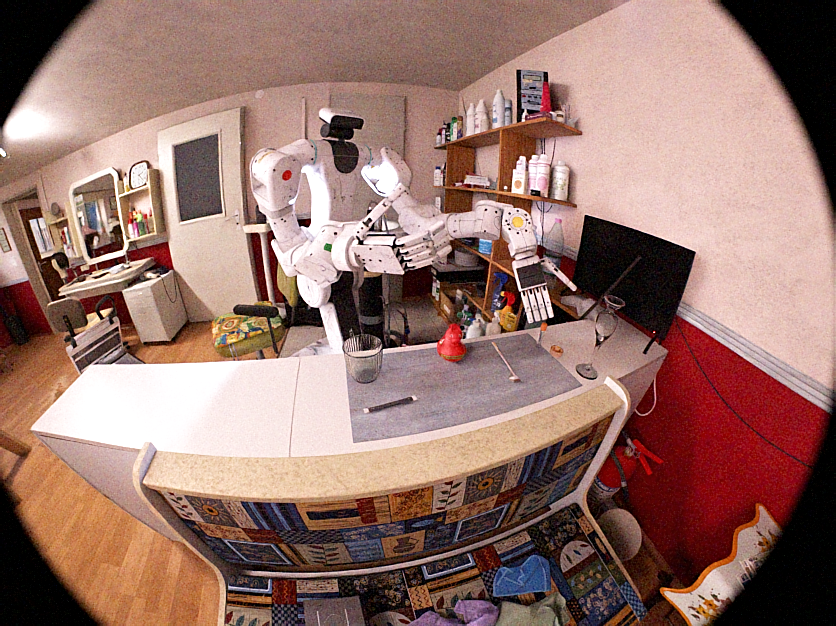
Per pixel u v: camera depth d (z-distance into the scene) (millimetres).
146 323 1687
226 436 393
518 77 895
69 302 948
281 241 752
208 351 1858
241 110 1564
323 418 470
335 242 479
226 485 288
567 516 499
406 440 434
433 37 1011
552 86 950
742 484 273
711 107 305
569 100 886
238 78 1225
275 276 2373
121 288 1557
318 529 338
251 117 1650
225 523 299
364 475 346
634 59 470
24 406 690
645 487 646
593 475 504
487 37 936
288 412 474
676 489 501
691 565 318
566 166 1063
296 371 590
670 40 311
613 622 202
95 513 470
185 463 299
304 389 538
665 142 515
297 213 2170
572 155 1002
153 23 393
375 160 841
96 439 273
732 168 316
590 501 714
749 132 232
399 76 1650
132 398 408
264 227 1834
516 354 665
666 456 590
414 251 438
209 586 453
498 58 1170
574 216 1095
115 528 469
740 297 367
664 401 650
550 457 421
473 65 1342
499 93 1128
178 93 1091
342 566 507
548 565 373
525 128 1030
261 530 317
